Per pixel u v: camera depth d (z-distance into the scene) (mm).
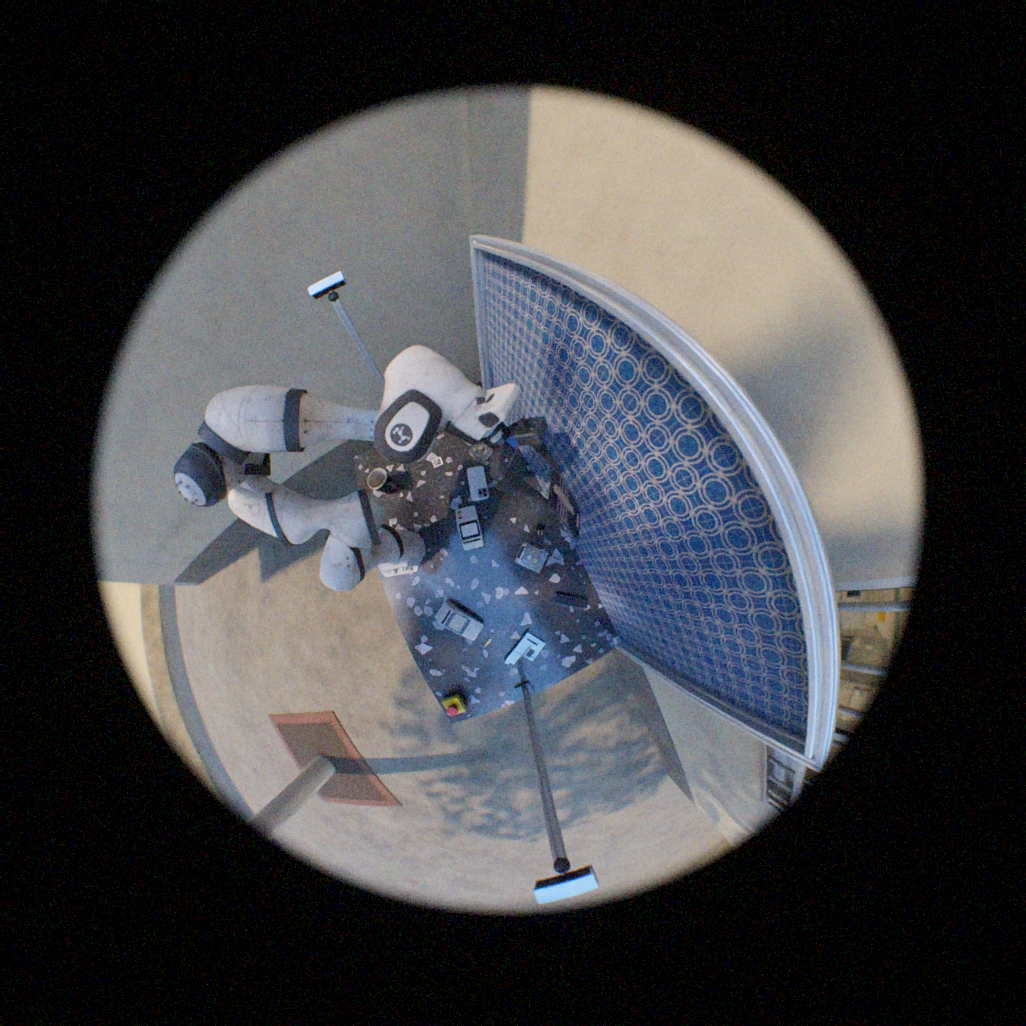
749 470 131
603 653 614
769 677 104
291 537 280
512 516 771
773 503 100
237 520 1012
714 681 210
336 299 266
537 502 791
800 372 89
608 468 376
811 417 96
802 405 103
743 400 102
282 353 519
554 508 391
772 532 117
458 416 270
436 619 606
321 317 515
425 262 537
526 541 744
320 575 329
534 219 270
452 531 746
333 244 291
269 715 738
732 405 111
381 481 786
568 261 184
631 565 419
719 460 163
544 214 241
